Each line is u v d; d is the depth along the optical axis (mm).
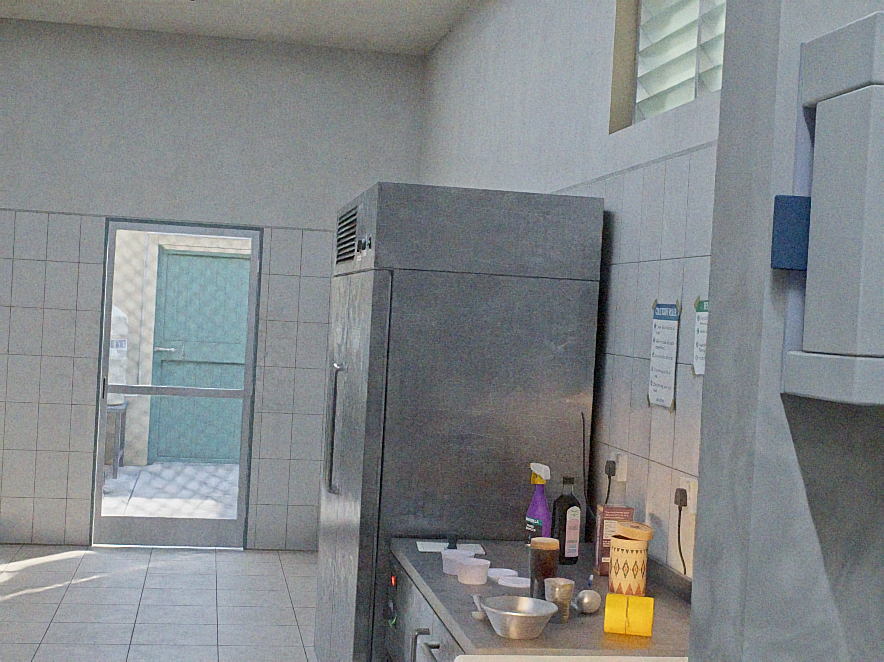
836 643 906
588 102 4761
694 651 981
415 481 4263
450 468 4282
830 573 904
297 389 8519
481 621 3133
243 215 8433
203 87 8371
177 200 8359
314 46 8487
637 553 3473
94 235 8275
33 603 6707
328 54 8504
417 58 8606
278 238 8475
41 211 8215
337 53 8514
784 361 889
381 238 4225
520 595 3452
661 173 3940
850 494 905
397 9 7337
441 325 4266
